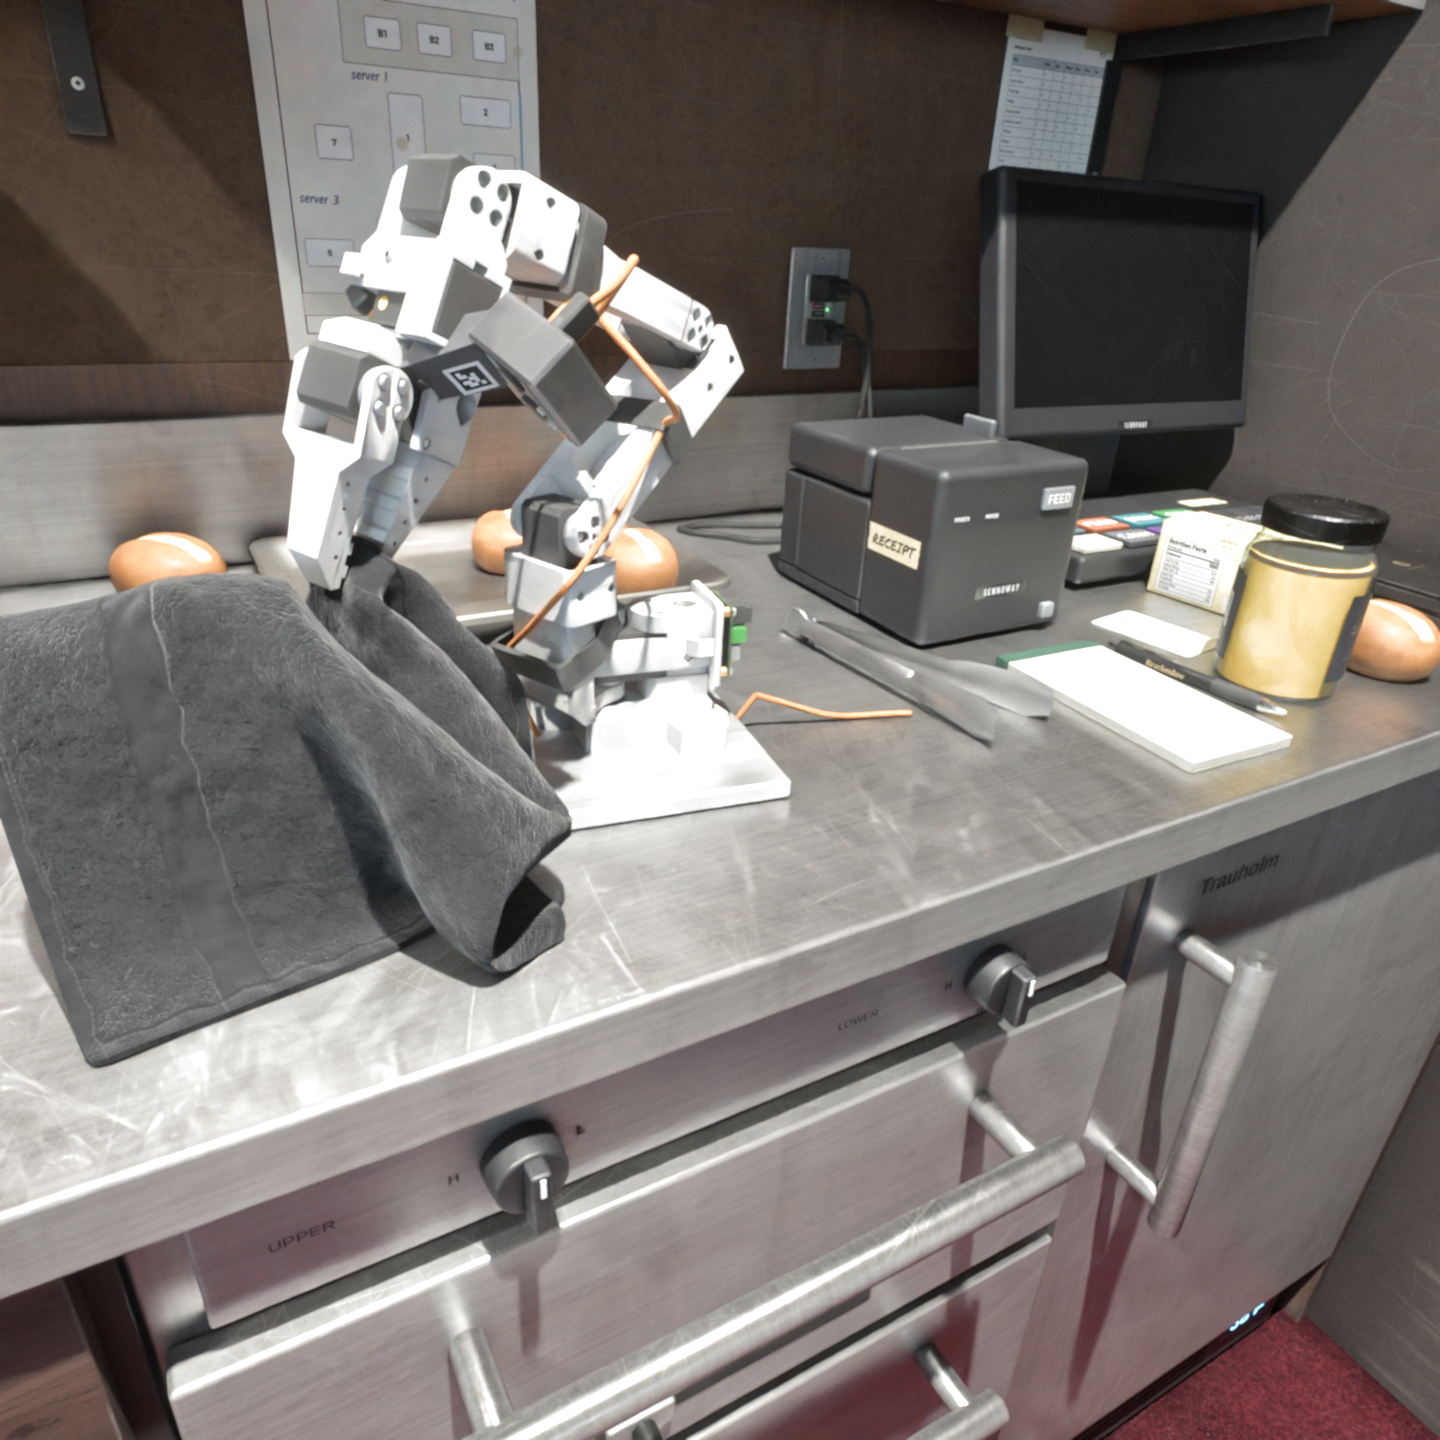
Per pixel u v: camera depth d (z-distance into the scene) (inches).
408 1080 14.16
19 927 16.64
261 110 29.14
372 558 16.39
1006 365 36.04
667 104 34.57
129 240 28.94
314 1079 14.06
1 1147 12.83
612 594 20.09
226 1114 13.45
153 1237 13.12
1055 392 37.35
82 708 13.94
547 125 33.02
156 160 28.49
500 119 32.23
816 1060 19.59
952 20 38.34
